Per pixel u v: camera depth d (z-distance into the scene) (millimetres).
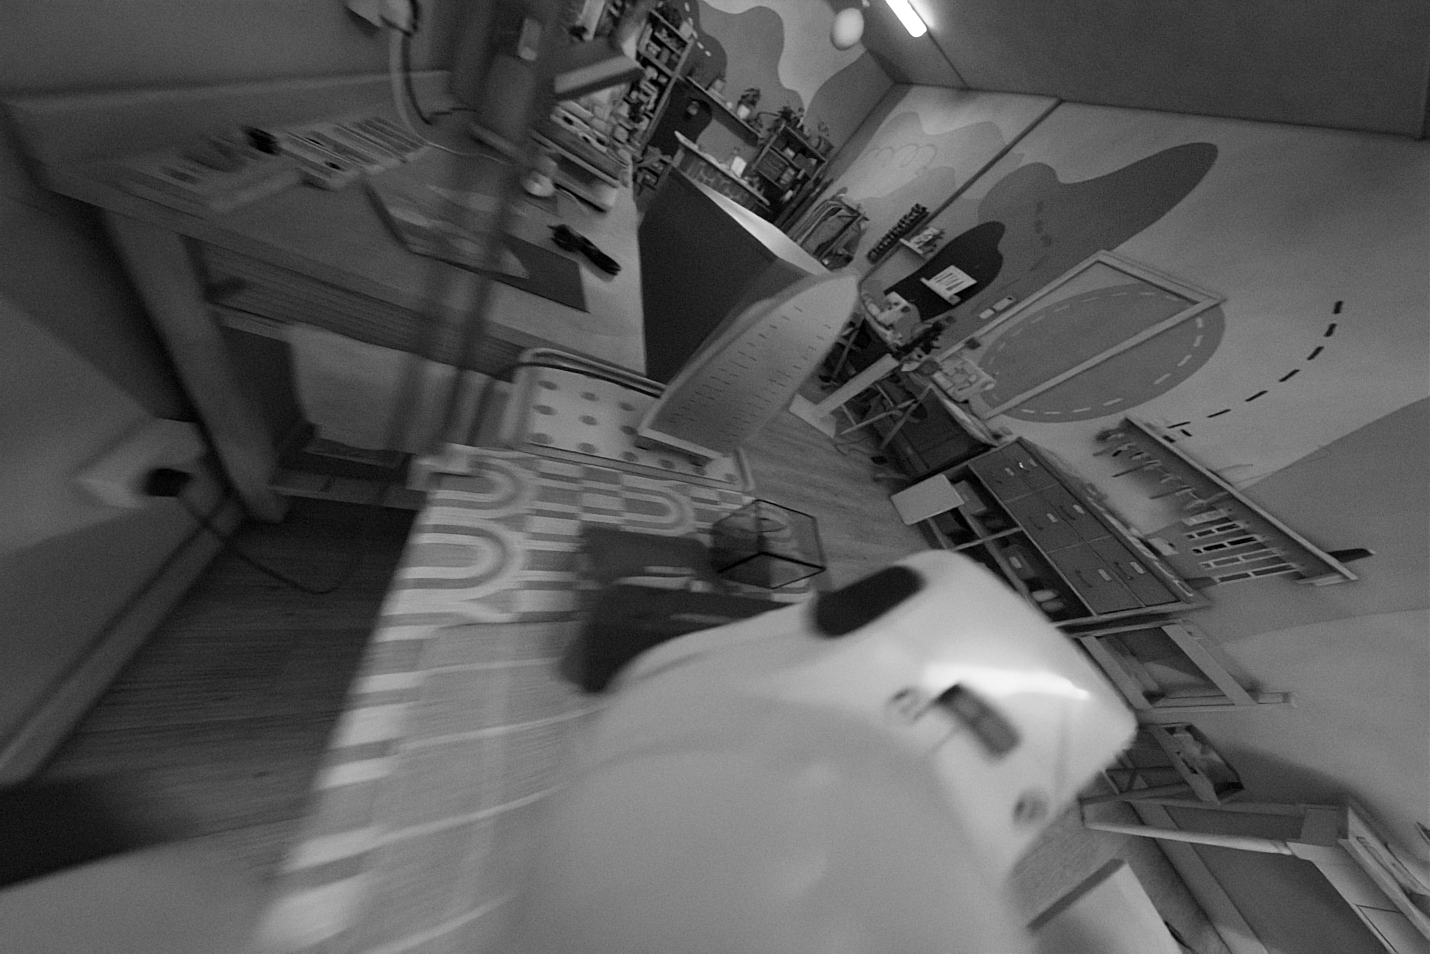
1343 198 1999
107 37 348
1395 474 1651
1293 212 2120
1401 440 1665
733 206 1401
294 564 888
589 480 387
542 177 853
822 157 5883
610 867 53
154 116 391
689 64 5087
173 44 400
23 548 451
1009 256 3344
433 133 820
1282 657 1725
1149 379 2372
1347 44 1753
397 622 236
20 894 54
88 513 515
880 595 94
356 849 175
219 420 618
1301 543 1681
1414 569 1556
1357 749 1533
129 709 654
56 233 367
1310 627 1694
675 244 1350
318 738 738
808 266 1366
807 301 337
